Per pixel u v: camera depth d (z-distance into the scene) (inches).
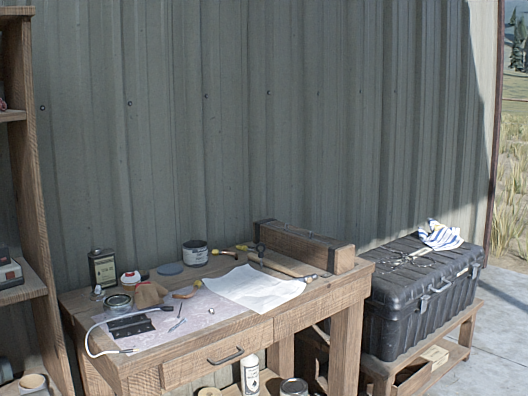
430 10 103.96
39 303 49.33
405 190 107.66
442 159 115.30
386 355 73.76
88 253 57.07
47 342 50.19
